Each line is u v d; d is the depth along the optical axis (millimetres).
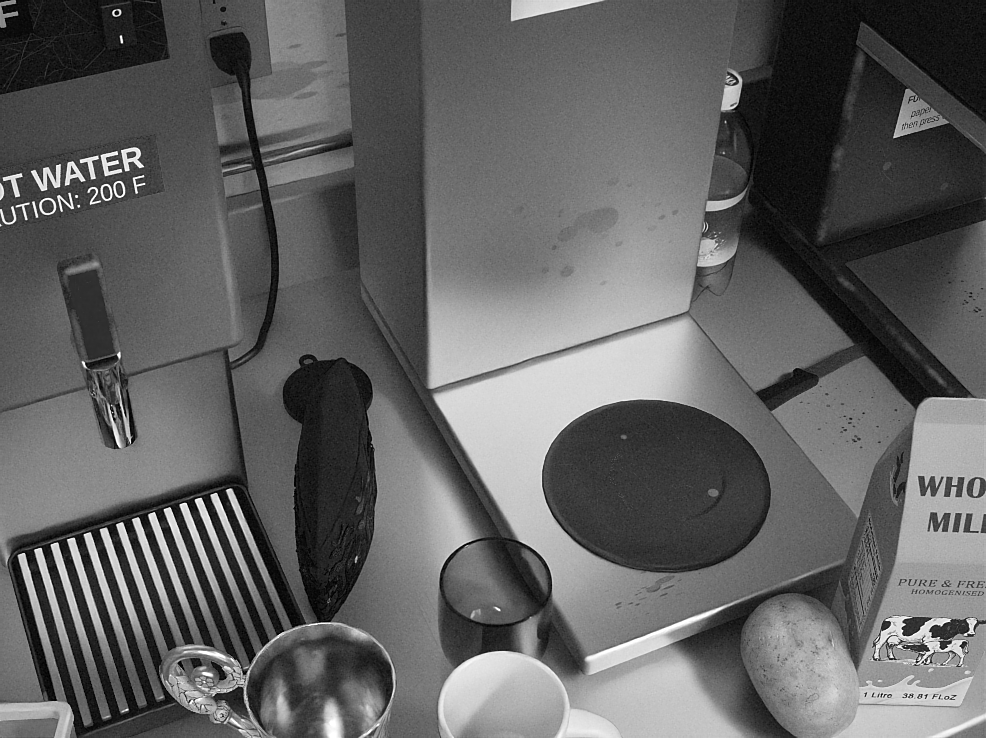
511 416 1150
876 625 936
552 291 1150
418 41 944
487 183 1045
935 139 1273
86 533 1052
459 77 971
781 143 1307
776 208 1353
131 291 866
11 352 858
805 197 1295
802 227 1314
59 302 849
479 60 969
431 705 995
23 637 1029
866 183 1273
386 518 1115
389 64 1014
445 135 999
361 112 1113
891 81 1199
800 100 1259
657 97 1061
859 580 974
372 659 908
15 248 812
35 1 721
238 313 917
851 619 993
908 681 980
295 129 1228
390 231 1131
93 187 807
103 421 856
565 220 1104
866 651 957
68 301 791
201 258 872
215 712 910
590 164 1076
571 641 1000
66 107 768
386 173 1097
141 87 779
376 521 1113
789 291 1319
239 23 1133
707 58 1056
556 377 1183
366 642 911
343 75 1213
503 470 1108
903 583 905
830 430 1192
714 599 1023
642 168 1102
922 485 870
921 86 1086
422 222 1048
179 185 831
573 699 1000
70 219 815
